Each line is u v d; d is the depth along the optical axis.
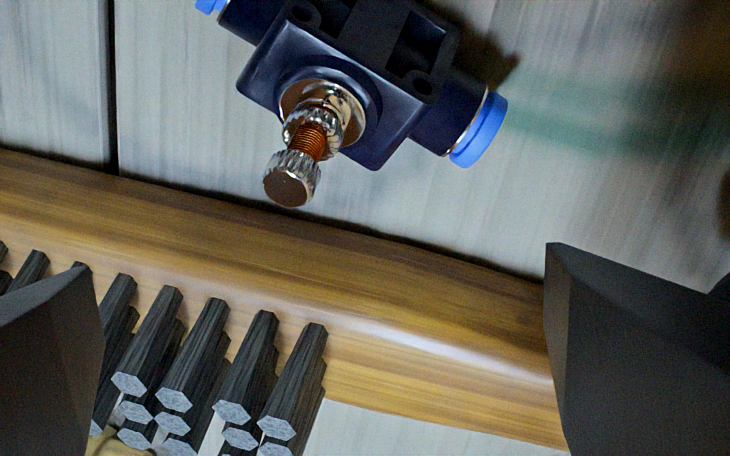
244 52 0.197
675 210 0.196
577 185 0.198
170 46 0.200
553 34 0.177
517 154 0.197
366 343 0.207
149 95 0.210
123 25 0.199
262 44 0.163
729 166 0.186
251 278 0.208
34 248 0.214
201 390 0.206
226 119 0.209
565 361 0.106
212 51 0.198
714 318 0.082
